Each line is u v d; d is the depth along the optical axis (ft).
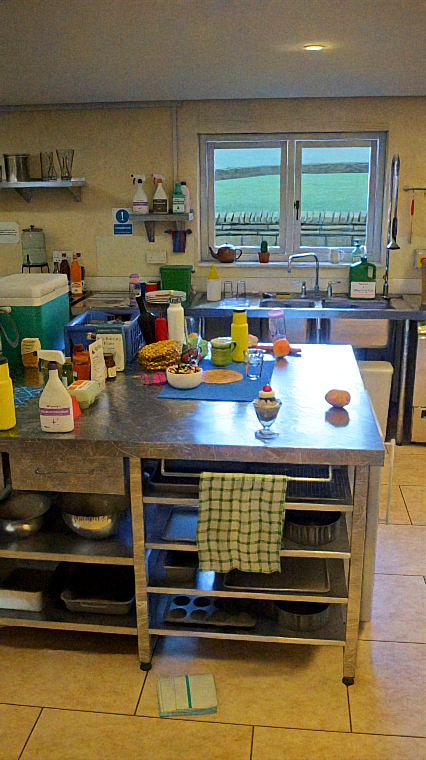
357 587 7.292
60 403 7.133
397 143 14.818
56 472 7.124
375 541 8.215
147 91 13.552
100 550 7.677
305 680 7.749
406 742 6.842
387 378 14.256
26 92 13.364
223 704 7.403
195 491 7.323
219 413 7.780
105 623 7.861
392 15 7.332
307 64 10.518
